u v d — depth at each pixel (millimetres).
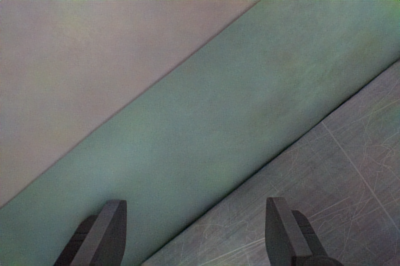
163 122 158
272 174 252
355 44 207
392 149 226
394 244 200
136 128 151
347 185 227
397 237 201
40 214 156
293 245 99
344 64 218
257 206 245
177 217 242
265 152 247
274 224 116
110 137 146
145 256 260
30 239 165
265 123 215
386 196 214
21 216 150
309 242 106
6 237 154
